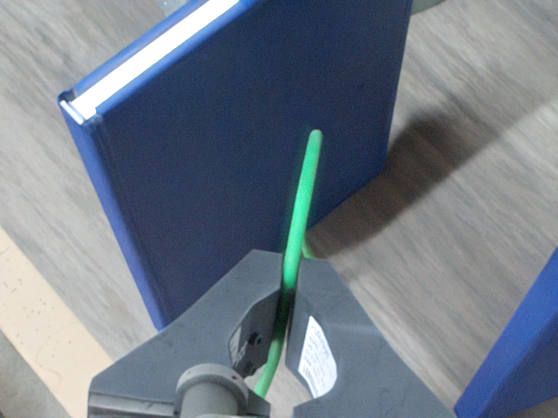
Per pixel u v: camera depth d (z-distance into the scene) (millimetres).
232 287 265
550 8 539
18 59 538
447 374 490
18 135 527
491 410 449
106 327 500
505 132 521
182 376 216
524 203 511
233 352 253
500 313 497
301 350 274
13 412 1268
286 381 491
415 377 243
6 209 517
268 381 303
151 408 220
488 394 416
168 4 519
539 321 325
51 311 503
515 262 503
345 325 258
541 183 513
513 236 507
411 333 496
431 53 533
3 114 530
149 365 231
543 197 511
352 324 259
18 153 524
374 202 513
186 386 213
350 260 505
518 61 531
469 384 440
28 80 535
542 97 525
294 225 278
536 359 370
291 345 278
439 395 488
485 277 502
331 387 253
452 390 488
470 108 524
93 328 500
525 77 528
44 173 521
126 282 505
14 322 502
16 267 509
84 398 492
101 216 514
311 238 509
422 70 531
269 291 266
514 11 539
